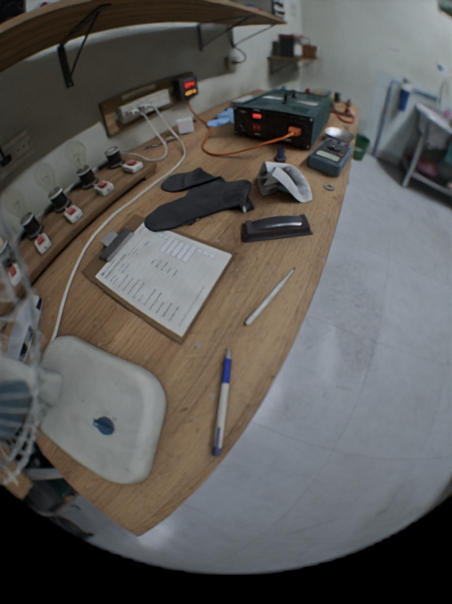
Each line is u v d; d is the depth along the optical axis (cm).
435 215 140.8
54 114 37.8
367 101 171.6
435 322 82.2
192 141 66.0
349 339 88.9
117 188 45.4
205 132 70.7
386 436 49.1
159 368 22.7
